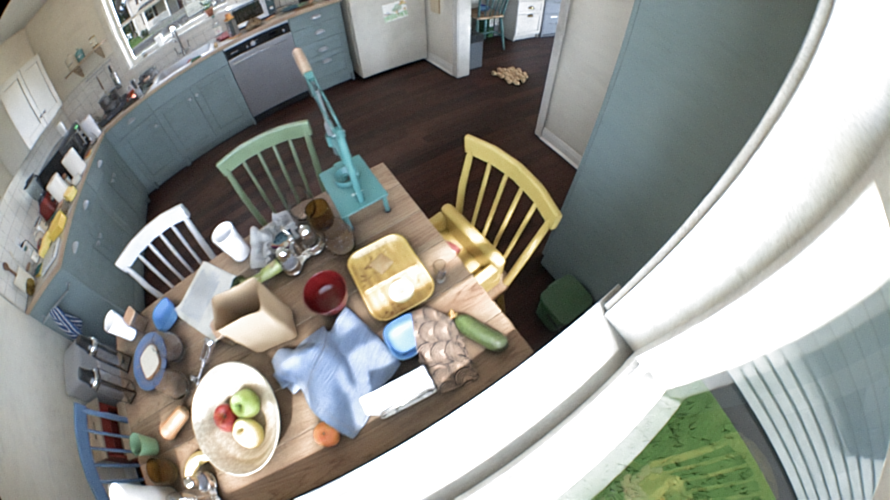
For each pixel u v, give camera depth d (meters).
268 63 2.092
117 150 1.554
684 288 0.413
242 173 2.145
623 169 0.929
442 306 0.815
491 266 1.028
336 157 2.175
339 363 0.667
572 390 0.566
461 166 2.103
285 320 0.719
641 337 0.561
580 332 0.626
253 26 1.754
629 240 1.064
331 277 0.800
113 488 0.297
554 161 2.142
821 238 0.159
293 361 0.654
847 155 0.115
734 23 0.362
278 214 0.905
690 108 0.606
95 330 1.089
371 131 2.317
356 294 0.830
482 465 0.499
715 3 0.369
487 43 3.209
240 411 0.593
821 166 0.152
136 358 0.670
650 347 0.510
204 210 1.967
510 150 2.191
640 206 0.942
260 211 1.938
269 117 2.528
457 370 0.729
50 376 0.605
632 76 0.705
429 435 0.529
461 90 2.611
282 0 2.069
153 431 0.575
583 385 0.570
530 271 1.706
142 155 1.801
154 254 1.771
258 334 0.661
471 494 0.434
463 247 1.149
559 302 1.400
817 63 0.103
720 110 0.532
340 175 0.936
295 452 0.615
